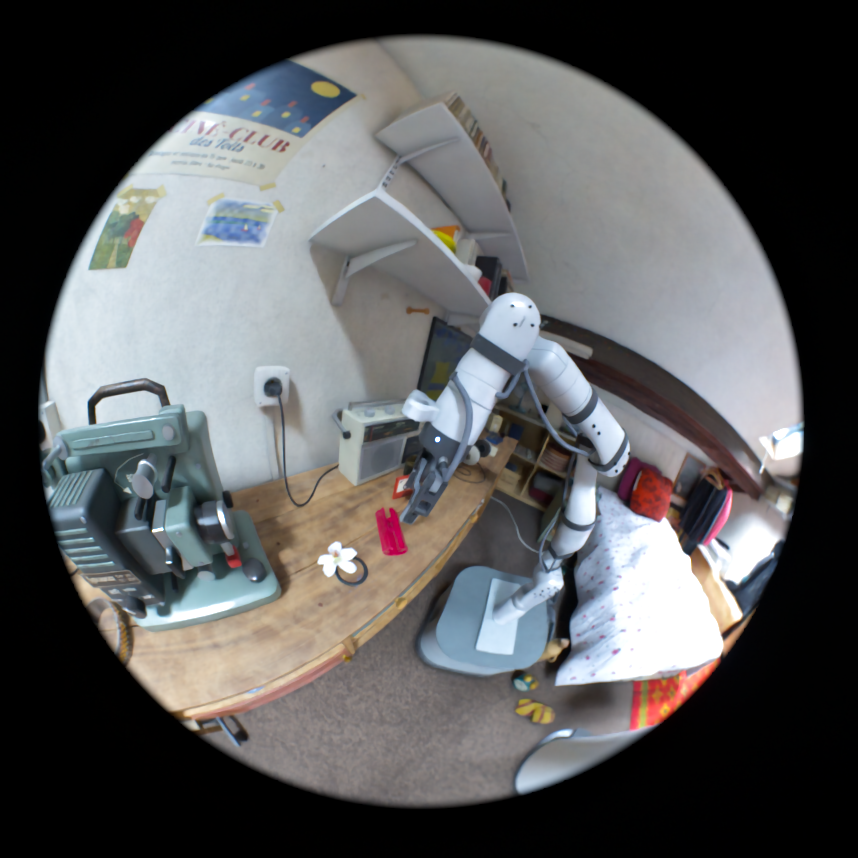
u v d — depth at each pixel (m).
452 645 0.345
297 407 0.398
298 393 0.388
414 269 0.369
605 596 0.371
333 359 0.433
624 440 0.217
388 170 0.216
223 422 0.252
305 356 0.370
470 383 0.231
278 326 0.290
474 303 0.517
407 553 0.319
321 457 0.504
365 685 0.233
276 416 0.358
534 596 0.349
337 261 0.317
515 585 0.593
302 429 0.428
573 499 0.324
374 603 0.206
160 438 0.059
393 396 0.667
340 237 0.233
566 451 1.639
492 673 0.279
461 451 0.201
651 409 0.773
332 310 0.373
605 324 0.779
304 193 0.155
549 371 0.220
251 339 0.254
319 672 0.194
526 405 1.989
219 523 0.100
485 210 0.404
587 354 0.939
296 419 0.405
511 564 1.009
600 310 0.725
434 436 0.254
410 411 0.229
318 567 0.235
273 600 0.134
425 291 0.520
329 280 0.329
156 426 0.054
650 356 0.632
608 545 0.680
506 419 1.955
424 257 0.300
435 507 0.467
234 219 0.093
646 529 0.701
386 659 0.381
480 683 0.265
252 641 0.065
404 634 0.523
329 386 0.453
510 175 0.304
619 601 0.290
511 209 0.496
